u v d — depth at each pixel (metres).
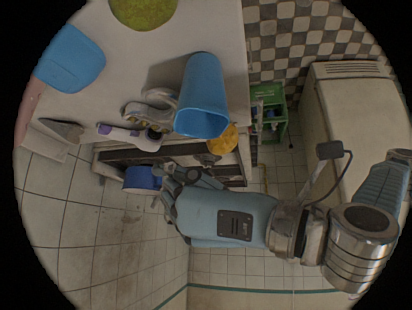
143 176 0.620
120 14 0.125
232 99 0.313
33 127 0.404
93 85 0.277
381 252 0.113
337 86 1.031
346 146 0.902
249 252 1.397
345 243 0.131
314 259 0.164
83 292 0.515
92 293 0.552
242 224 0.189
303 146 1.584
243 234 0.190
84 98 0.308
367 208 0.151
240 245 0.206
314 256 0.163
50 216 0.456
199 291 1.382
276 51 1.133
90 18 0.169
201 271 1.428
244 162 0.712
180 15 0.177
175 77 0.266
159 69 0.251
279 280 1.274
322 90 1.049
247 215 0.186
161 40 0.206
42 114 0.350
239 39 0.204
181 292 1.298
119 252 0.724
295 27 0.959
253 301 1.269
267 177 1.526
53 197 0.473
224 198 0.197
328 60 1.157
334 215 0.152
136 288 0.797
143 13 0.126
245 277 1.338
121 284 0.706
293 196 1.463
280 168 1.567
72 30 0.172
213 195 0.201
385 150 0.839
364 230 0.126
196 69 0.204
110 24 0.181
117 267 0.700
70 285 0.471
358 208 0.153
